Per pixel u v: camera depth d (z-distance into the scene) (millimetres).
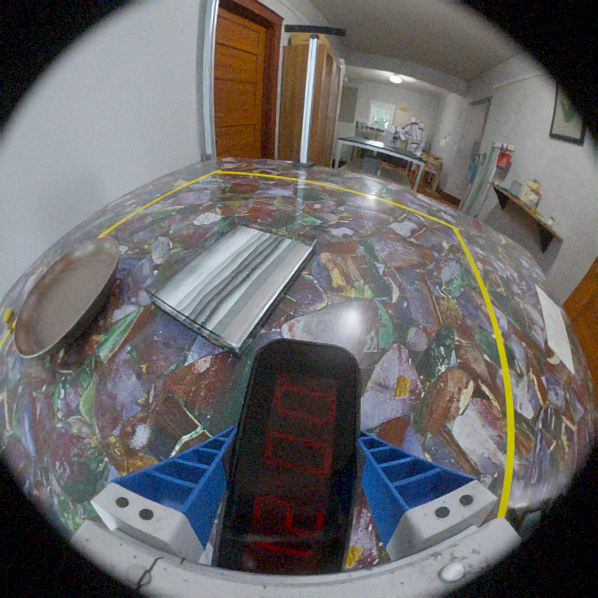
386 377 146
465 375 142
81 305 158
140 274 207
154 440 98
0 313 111
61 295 164
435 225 361
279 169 529
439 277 238
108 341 143
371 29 1173
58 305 152
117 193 408
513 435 90
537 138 567
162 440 99
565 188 426
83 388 106
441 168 3617
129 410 108
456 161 2792
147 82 278
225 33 624
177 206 339
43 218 215
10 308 121
